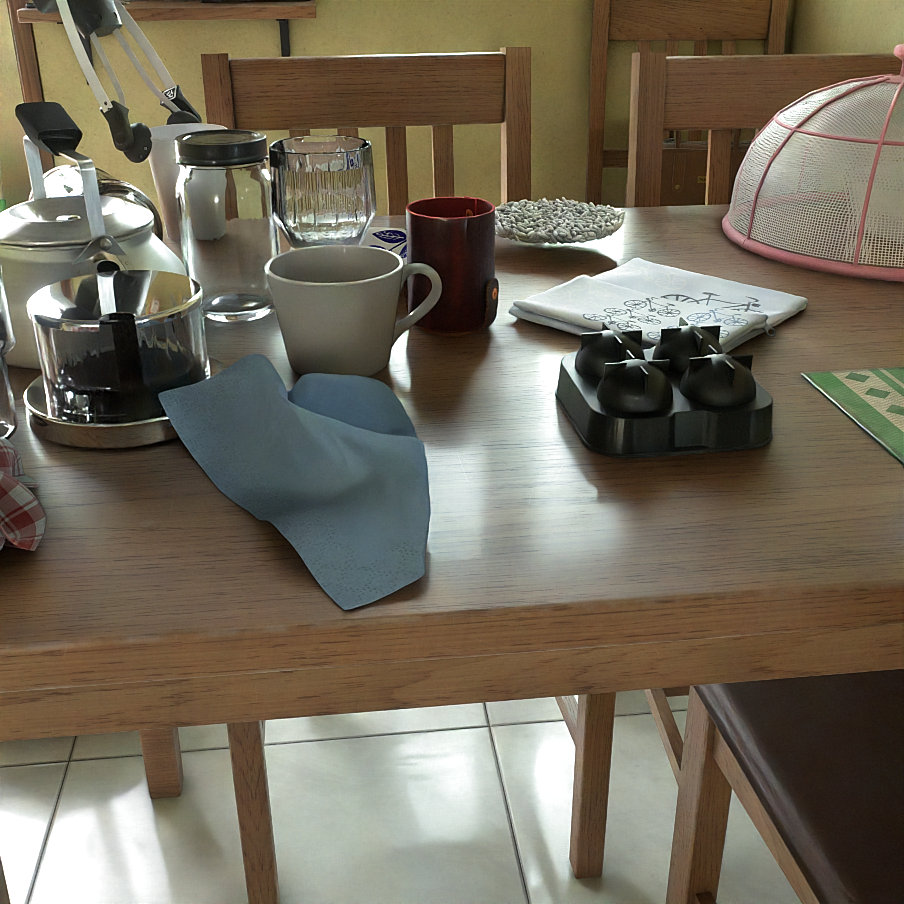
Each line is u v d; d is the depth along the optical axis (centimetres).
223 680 59.3
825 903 76.8
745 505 62.7
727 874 134.3
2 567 57.1
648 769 151.0
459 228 83.7
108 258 81.9
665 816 143.1
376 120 135.6
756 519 61.2
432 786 148.2
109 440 69.3
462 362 83.1
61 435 69.8
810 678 96.3
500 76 135.6
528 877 134.1
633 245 112.5
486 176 244.3
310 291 75.1
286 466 64.9
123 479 66.0
